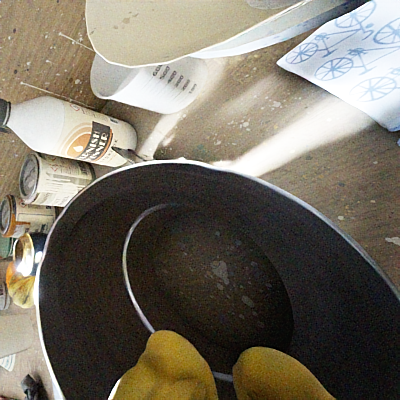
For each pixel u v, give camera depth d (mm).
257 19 88
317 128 185
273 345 191
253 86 229
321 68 177
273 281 196
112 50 105
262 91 222
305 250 112
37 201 406
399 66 146
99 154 337
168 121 312
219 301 230
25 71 359
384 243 151
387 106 146
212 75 267
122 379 71
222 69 258
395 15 152
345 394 94
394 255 147
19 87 381
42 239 437
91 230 231
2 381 733
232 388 156
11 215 498
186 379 66
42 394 506
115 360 178
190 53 65
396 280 145
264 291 201
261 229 134
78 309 197
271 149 210
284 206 106
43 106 286
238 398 64
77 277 218
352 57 164
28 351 597
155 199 210
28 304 525
